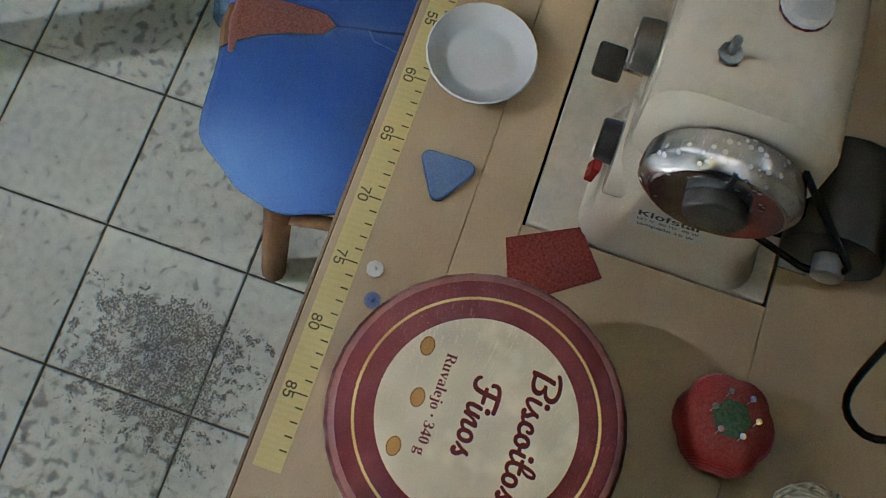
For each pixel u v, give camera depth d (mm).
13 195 1753
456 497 825
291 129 1283
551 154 980
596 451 840
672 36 752
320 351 921
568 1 1024
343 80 1299
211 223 1754
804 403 927
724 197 738
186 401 1673
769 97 722
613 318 941
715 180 730
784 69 728
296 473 893
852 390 869
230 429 1666
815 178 755
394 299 866
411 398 845
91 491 1630
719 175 721
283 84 1294
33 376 1674
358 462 830
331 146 1279
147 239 1744
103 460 1644
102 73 1821
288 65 1300
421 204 962
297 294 1728
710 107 724
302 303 933
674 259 941
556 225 962
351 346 854
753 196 732
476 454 835
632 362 931
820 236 823
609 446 841
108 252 1733
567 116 991
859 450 918
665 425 917
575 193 971
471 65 997
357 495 823
